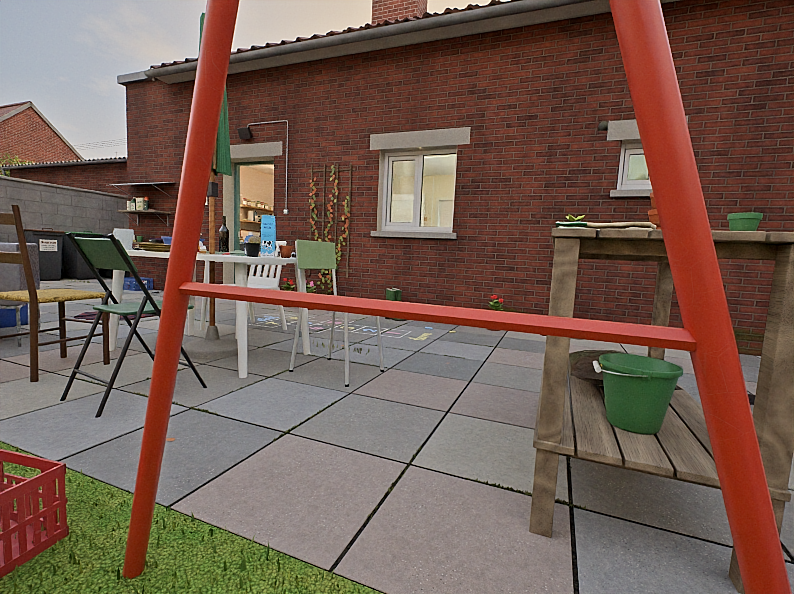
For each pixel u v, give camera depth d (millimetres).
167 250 2577
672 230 406
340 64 5023
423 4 7545
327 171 5217
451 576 940
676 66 3722
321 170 5241
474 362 2922
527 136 4261
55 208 7701
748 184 3593
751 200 3594
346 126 5061
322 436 1626
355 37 4531
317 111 5201
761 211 3574
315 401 2001
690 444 1096
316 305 592
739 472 413
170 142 6234
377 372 2556
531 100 4218
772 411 883
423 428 1749
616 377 1155
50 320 3689
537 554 1025
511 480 1366
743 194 3612
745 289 3662
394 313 544
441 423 1810
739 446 408
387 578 925
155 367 739
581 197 4113
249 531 1057
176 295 697
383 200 5102
